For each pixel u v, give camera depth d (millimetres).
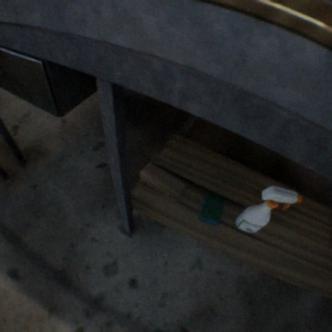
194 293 677
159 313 620
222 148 1136
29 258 649
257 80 180
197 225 633
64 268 658
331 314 648
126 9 182
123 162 434
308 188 1051
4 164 868
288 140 208
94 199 847
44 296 583
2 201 757
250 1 133
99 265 689
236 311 649
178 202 674
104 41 221
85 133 1063
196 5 155
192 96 226
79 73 380
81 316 571
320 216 710
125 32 202
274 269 570
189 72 207
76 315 569
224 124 233
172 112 1263
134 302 631
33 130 1025
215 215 627
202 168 772
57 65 320
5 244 656
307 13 139
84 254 703
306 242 637
